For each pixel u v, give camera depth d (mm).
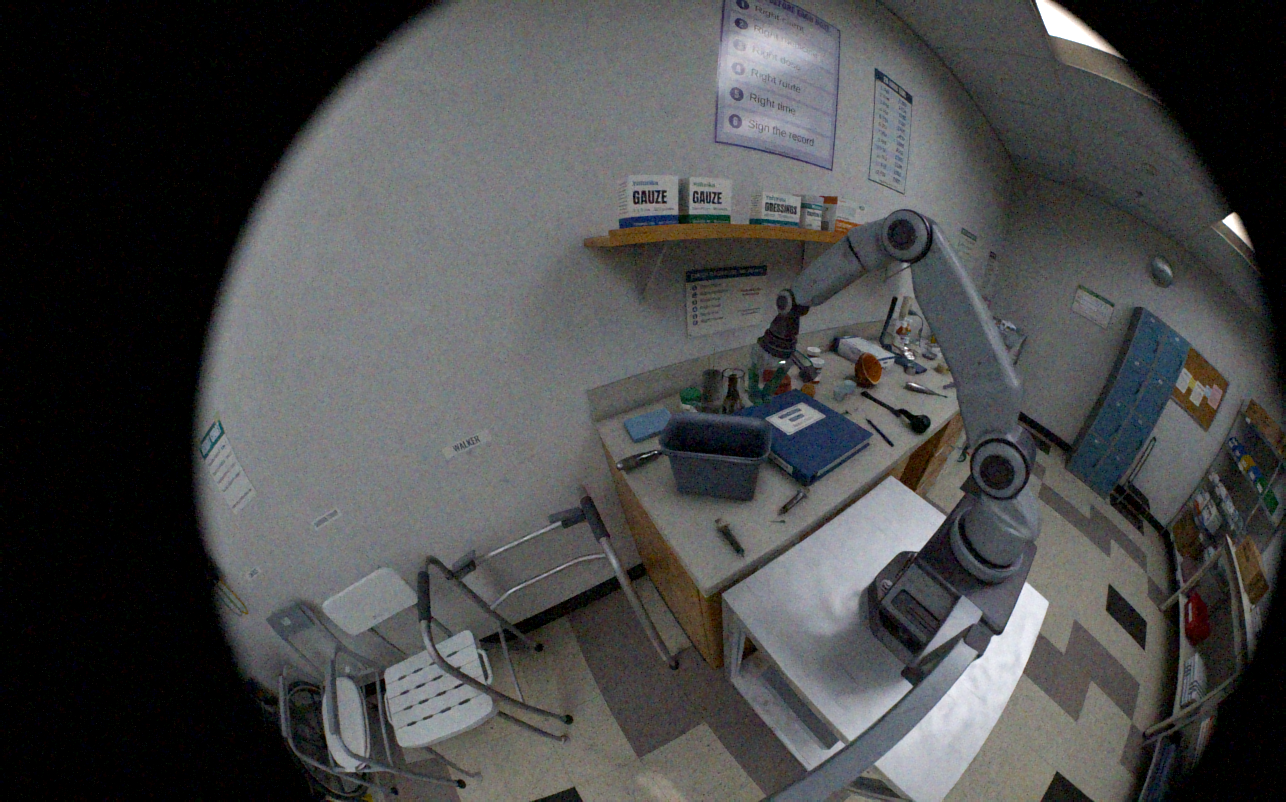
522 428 754
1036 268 2026
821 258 414
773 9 310
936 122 880
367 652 563
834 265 399
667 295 815
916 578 386
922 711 166
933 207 1257
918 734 341
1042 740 666
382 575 488
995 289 2516
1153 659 630
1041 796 431
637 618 1288
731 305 953
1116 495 1901
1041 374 2443
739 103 541
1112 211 998
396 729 365
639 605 726
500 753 692
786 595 552
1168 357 955
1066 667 911
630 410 927
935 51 522
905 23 384
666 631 1255
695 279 828
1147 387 1235
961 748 304
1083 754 483
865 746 153
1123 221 948
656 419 863
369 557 529
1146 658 674
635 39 290
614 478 991
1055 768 513
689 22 295
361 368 373
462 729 489
